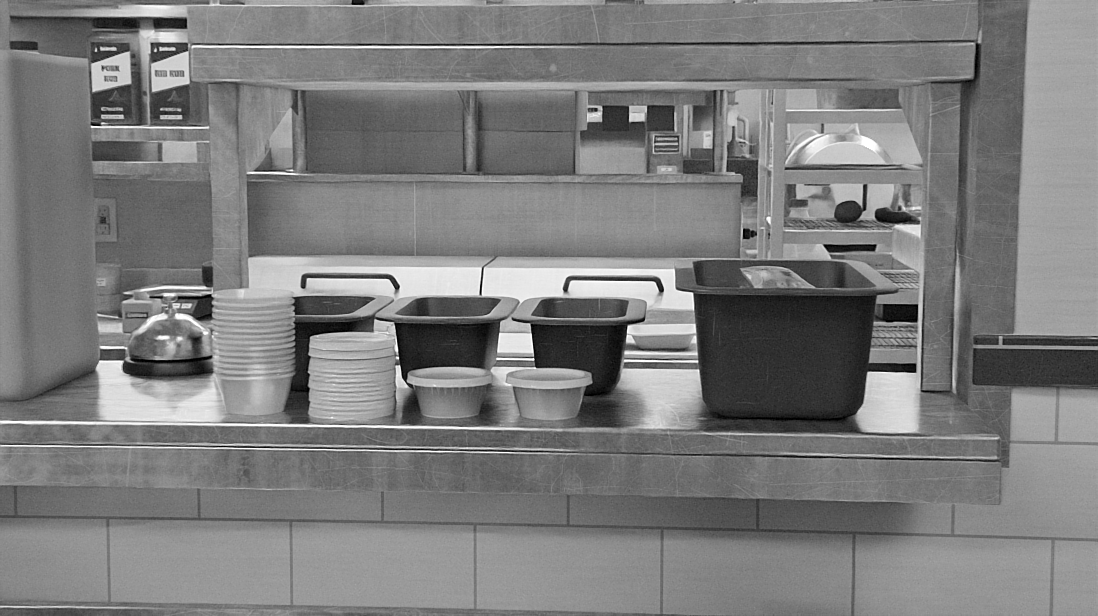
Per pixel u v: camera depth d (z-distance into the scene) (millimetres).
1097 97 1239
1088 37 1235
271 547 1334
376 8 1280
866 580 1297
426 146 4307
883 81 1269
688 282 1212
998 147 1247
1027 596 1288
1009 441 1273
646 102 4490
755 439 1160
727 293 1162
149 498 1338
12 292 1269
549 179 4154
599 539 1311
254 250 4245
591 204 4159
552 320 1268
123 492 1339
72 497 1343
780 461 1160
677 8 1261
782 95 3343
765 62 1260
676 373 1419
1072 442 1271
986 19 1237
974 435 1148
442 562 1324
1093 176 1246
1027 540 1283
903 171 3368
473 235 4193
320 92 4313
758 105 7461
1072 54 1237
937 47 1248
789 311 1175
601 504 1307
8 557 1354
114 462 1201
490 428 1175
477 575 1323
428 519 1321
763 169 3788
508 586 1322
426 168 4314
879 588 1297
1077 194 1249
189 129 3907
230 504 1333
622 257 4168
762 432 1160
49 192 1328
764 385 1188
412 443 1181
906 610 1297
